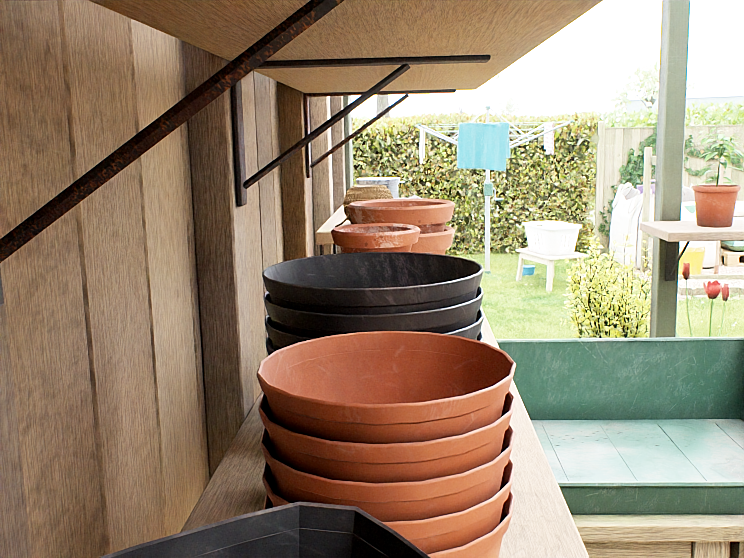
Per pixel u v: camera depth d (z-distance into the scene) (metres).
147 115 0.507
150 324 0.511
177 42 0.576
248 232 0.819
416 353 0.348
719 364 1.559
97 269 0.422
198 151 0.600
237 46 0.502
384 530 0.205
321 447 0.263
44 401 0.359
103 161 0.233
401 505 0.264
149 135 0.229
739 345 1.550
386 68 0.687
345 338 0.347
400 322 0.401
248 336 0.658
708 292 1.873
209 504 0.483
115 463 0.444
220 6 0.352
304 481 0.270
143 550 0.199
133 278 0.477
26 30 0.347
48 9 0.369
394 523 0.262
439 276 0.504
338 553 0.216
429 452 0.260
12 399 0.268
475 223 9.456
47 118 0.366
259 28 0.424
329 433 0.265
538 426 1.561
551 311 6.406
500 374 0.312
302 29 0.224
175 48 0.575
